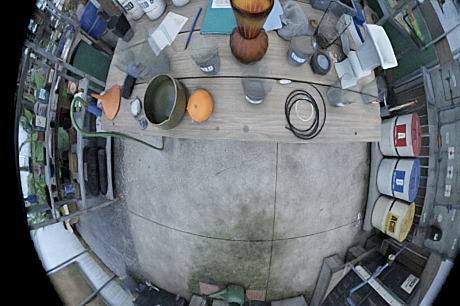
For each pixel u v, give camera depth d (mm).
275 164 1198
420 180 623
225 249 1118
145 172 1170
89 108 311
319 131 357
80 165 590
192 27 377
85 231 990
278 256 1114
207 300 1032
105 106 315
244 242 1129
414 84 718
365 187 1178
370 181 1164
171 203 1150
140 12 373
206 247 1116
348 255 1054
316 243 1125
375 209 1008
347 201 1166
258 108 364
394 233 621
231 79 370
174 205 1149
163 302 820
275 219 1153
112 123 355
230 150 1205
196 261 1094
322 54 338
